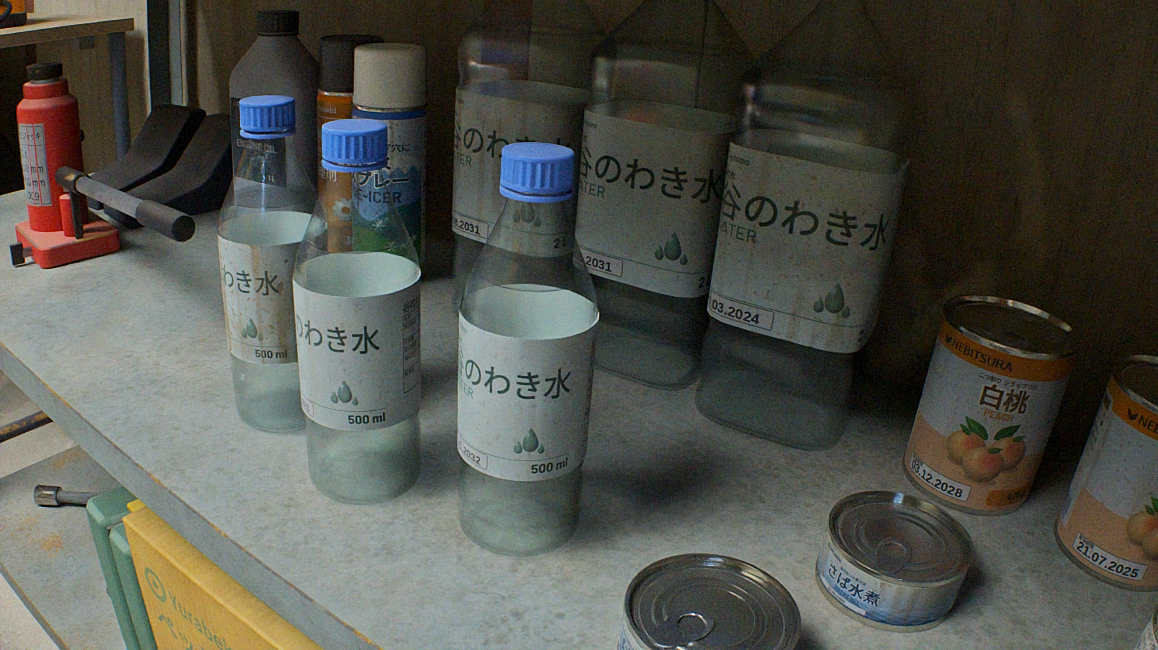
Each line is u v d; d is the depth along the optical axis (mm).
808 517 482
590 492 493
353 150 396
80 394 540
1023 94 552
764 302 523
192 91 1143
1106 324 562
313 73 806
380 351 426
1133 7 486
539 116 589
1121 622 395
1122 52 501
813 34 630
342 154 397
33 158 742
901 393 636
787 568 438
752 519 478
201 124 970
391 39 887
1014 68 550
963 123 584
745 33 663
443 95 868
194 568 526
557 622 392
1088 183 542
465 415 412
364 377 427
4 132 1671
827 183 479
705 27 685
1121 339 557
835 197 479
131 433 504
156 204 598
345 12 916
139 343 619
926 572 392
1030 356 444
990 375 458
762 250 512
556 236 627
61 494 1015
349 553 425
